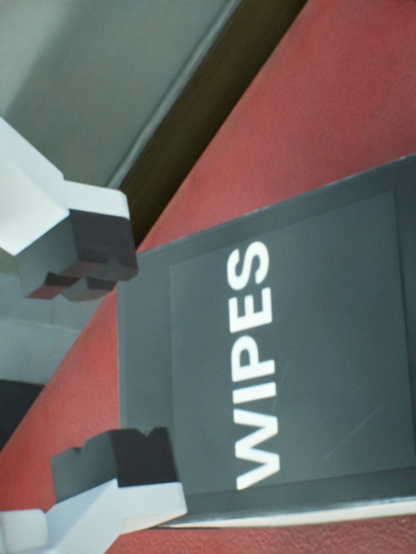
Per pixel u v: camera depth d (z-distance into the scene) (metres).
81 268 0.180
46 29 1.017
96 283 0.192
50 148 1.129
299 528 0.285
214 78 1.170
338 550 0.275
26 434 0.394
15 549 0.144
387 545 0.264
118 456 0.167
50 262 0.182
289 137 0.312
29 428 0.394
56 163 1.149
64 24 1.024
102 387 0.358
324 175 0.299
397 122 0.283
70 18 1.023
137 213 1.260
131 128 1.173
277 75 0.327
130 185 1.219
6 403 0.934
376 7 0.296
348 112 0.296
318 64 0.310
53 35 1.026
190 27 1.115
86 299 0.196
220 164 0.337
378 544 0.266
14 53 1.016
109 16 1.047
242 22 1.132
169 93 1.160
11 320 0.723
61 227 0.180
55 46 1.037
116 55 1.088
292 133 0.312
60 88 1.079
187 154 1.234
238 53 1.162
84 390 0.365
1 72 1.024
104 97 1.120
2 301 0.715
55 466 0.177
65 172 1.166
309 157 0.305
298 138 0.309
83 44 1.054
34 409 0.400
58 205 0.177
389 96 0.286
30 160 0.175
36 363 1.073
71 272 0.181
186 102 1.173
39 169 0.176
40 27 1.011
